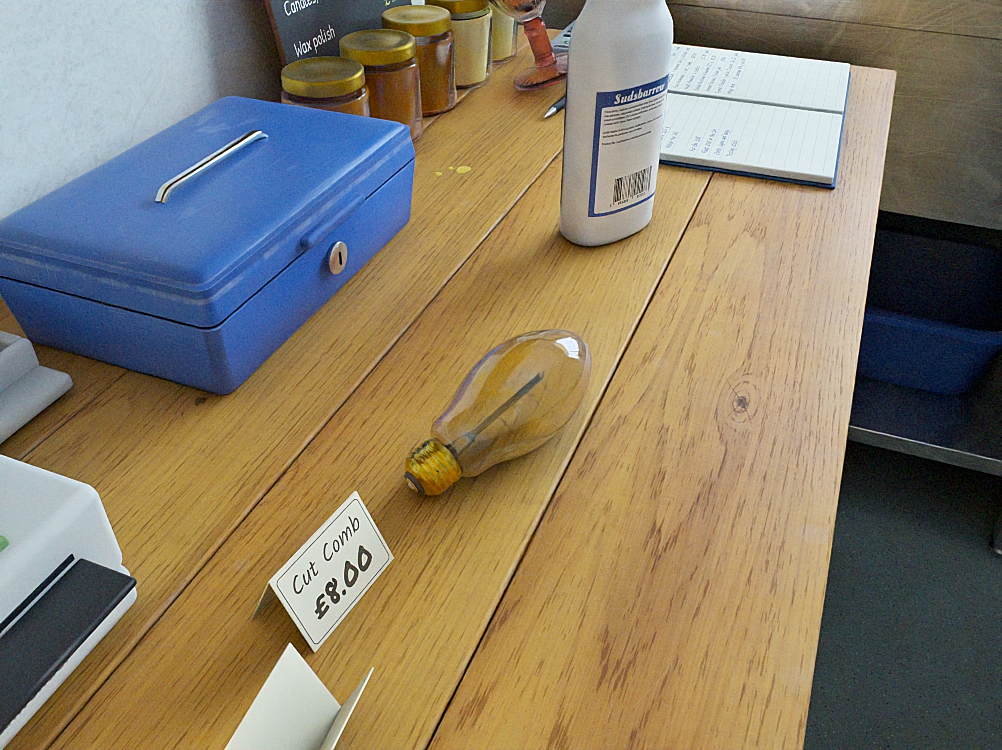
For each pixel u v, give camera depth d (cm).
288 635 38.3
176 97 71.8
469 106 88.1
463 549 42.3
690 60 95.8
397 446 48.1
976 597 138.6
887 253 163.2
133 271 47.7
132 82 67.0
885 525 150.7
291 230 52.5
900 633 133.2
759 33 111.1
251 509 44.6
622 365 53.9
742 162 75.3
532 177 75.0
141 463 47.0
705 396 51.5
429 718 35.2
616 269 63.0
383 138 61.6
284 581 36.7
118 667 37.1
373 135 61.4
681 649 37.8
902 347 143.4
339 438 48.6
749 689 36.3
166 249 48.7
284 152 59.1
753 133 80.3
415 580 40.8
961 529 150.0
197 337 48.1
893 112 110.5
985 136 108.0
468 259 64.2
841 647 131.3
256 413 50.3
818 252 64.9
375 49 74.7
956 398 146.5
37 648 31.2
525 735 34.6
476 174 75.5
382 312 58.5
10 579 31.6
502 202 71.3
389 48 74.9
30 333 54.8
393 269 63.0
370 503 44.7
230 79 77.5
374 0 88.3
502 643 38.0
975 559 144.7
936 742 119.2
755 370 53.5
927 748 118.5
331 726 34.7
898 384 148.8
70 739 34.5
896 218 177.3
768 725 35.0
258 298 50.7
